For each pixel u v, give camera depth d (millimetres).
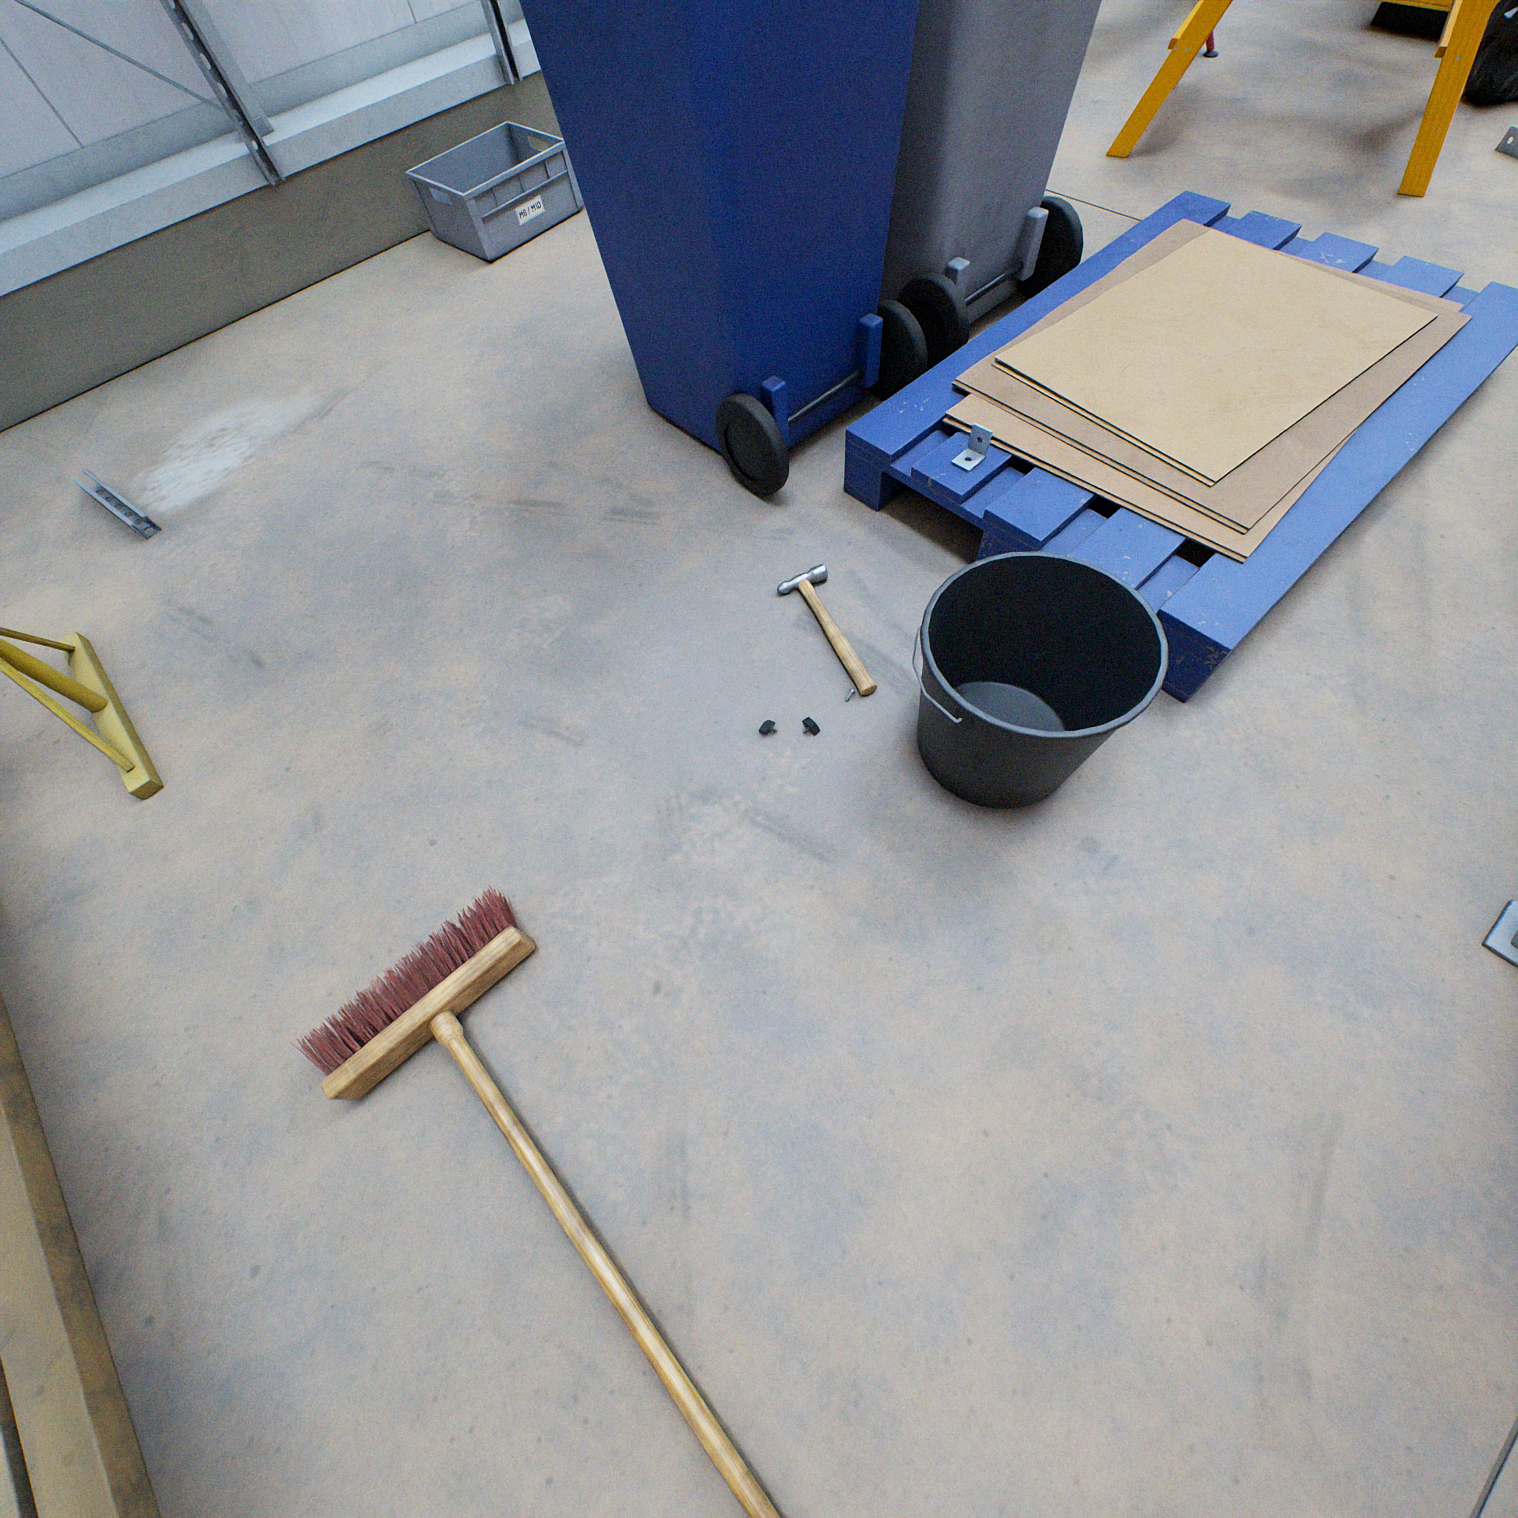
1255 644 1132
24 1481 718
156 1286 821
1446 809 972
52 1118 925
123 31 1605
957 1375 722
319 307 1932
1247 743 1046
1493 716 1034
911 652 1182
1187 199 1551
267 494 1541
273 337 1873
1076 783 1038
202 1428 753
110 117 1670
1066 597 946
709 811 1066
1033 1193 794
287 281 1950
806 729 1111
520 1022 935
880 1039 887
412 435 1604
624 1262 794
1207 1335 721
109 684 1289
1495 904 905
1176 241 1436
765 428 1234
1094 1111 828
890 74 1019
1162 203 1827
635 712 1169
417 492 1501
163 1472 738
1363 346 1216
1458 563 1177
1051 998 894
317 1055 936
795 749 1107
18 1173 853
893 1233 786
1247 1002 872
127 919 1059
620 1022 924
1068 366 1253
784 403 1286
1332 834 968
